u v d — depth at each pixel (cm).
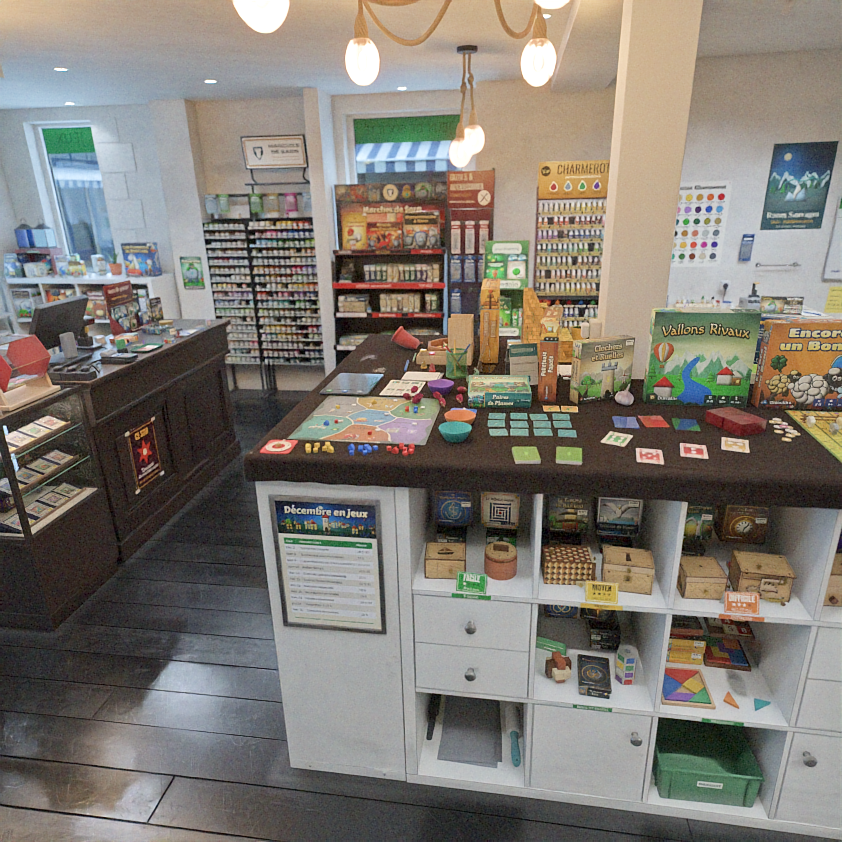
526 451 160.6
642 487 149.5
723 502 147.7
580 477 151.2
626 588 169.1
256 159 503.3
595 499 192.2
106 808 193.7
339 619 180.3
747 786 181.4
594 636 196.5
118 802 195.4
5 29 294.4
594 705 177.3
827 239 458.9
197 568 315.7
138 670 248.9
